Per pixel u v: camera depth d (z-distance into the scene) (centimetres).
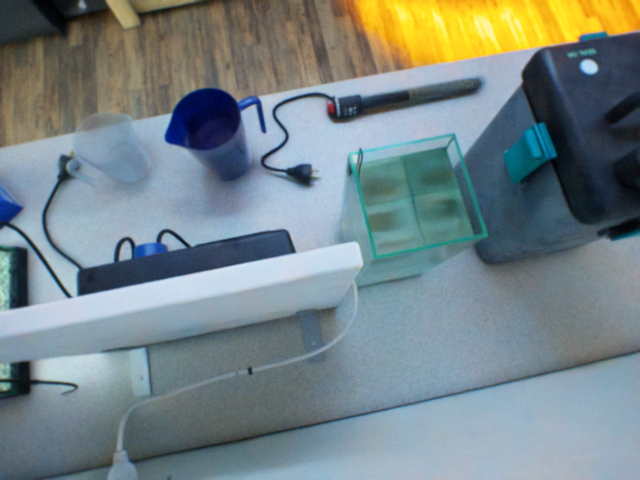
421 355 63.0
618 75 39.7
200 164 72.2
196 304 26.1
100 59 185.4
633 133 38.0
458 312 64.5
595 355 62.3
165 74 182.4
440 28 185.8
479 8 188.4
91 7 184.5
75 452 60.3
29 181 72.1
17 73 184.7
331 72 180.7
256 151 72.6
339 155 72.1
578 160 38.3
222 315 38.0
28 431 61.2
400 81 75.8
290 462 45.2
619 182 36.8
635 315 63.8
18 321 24.0
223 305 29.9
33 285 67.1
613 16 186.0
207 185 71.1
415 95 72.3
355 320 64.6
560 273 65.8
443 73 76.0
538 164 42.3
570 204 42.1
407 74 76.1
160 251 32.6
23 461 60.1
